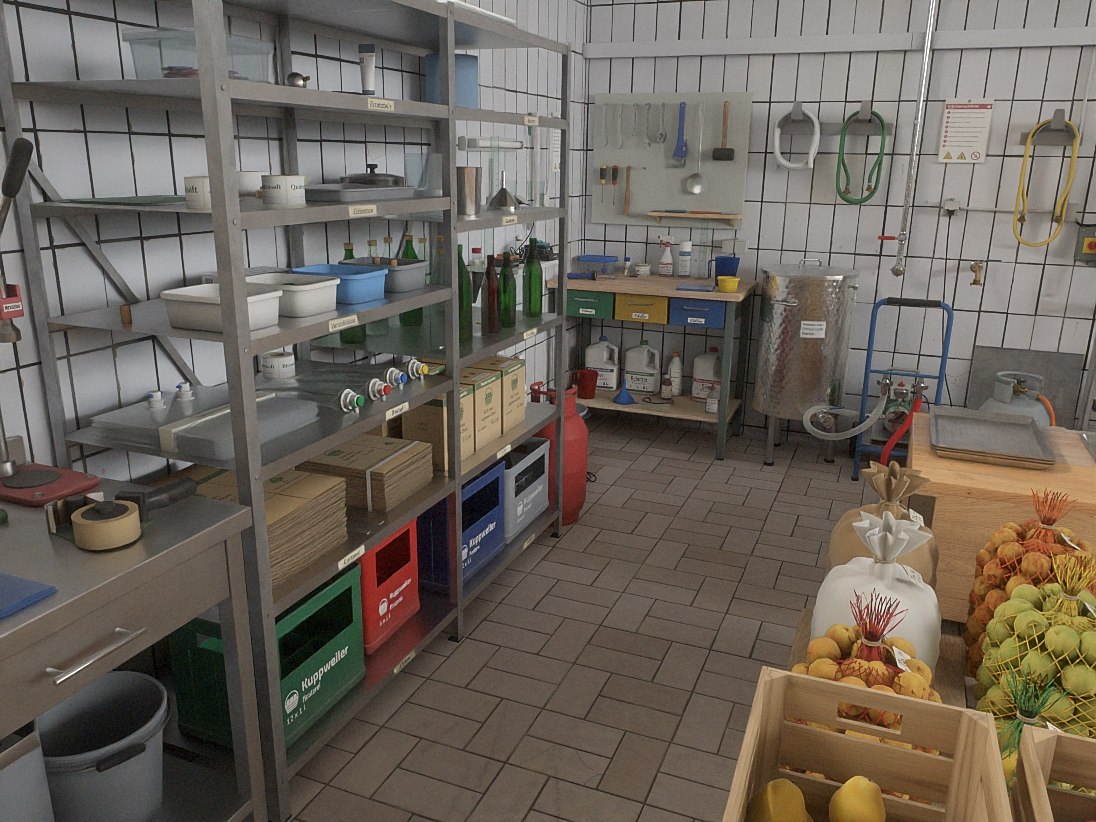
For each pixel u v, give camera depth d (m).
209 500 1.709
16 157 1.525
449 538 2.724
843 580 2.064
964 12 4.050
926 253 4.374
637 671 2.656
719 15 4.454
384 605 2.514
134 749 1.635
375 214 2.079
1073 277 4.159
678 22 4.538
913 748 1.623
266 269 2.288
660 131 4.653
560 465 3.488
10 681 1.273
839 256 4.534
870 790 1.311
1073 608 1.891
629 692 2.551
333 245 2.878
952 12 4.068
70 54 1.918
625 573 3.280
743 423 4.964
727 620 2.958
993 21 4.016
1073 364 4.240
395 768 2.222
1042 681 1.693
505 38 2.888
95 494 1.595
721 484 4.194
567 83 3.075
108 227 2.063
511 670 2.650
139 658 2.314
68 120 1.933
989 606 2.245
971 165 4.199
